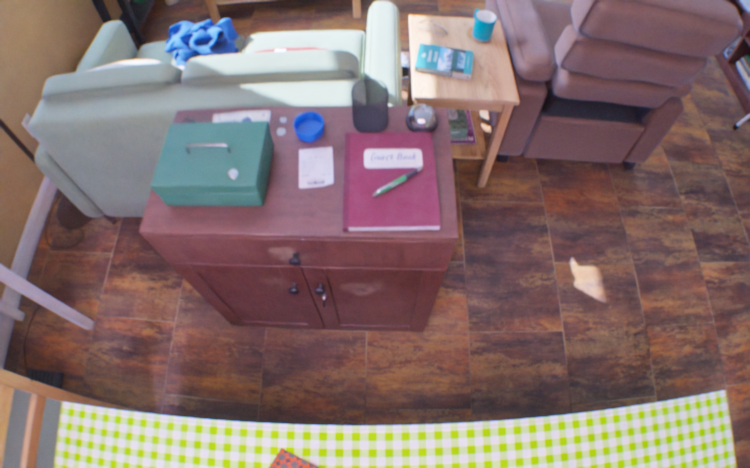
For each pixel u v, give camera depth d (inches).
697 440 32.74
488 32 62.73
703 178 80.66
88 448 33.31
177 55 72.34
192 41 68.76
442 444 34.10
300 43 72.74
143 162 56.06
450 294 70.37
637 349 65.16
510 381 63.81
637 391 62.03
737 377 61.63
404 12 103.35
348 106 44.94
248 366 65.34
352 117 44.24
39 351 65.47
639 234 74.78
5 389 31.36
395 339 67.20
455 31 65.87
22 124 69.35
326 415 62.04
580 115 70.27
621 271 71.54
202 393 63.30
